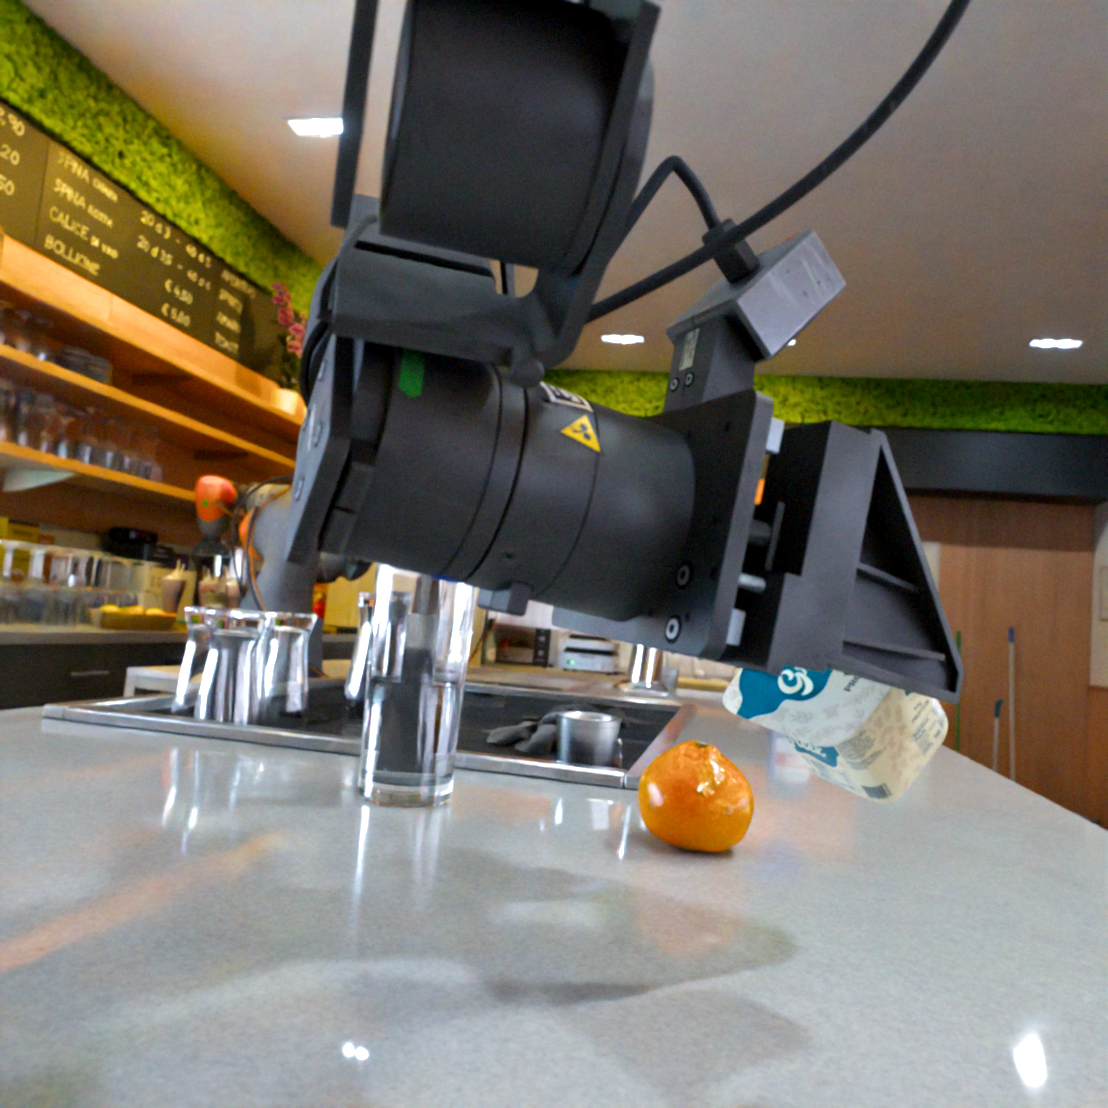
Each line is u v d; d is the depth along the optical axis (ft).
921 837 1.901
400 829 1.579
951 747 17.544
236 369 12.251
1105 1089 0.831
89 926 1.011
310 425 0.757
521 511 0.727
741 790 1.567
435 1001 0.893
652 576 0.793
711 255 0.800
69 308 8.099
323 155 10.651
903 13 7.446
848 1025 0.921
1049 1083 0.833
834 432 0.753
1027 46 7.714
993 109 8.639
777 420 0.764
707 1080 0.782
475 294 0.772
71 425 9.351
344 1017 0.842
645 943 1.110
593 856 1.508
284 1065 0.746
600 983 0.974
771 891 1.390
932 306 13.654
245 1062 0.745
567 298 0.684
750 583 0.743
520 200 0.585
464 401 0.709
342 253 0.759
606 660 17.253
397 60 0.657
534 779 2.192
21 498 8.772
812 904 1.340
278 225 12.761
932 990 1.038
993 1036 0.926
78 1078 0.700
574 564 0.766
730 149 9.754
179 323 10.955
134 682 6.493
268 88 9.347
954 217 10.830
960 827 2.052
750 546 0.788
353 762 2.212
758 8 7.536
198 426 10.103
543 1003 0.910
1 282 7.401
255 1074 0.728
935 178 9.982
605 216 0.616
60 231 9.008
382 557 0.742
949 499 18.044
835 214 11.016
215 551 9.978
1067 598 17.417
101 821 1.461
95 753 2.041
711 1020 0.905
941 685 0.905
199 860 1.295
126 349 9.166
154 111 9.989
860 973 1.072
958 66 8.054
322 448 0.639
